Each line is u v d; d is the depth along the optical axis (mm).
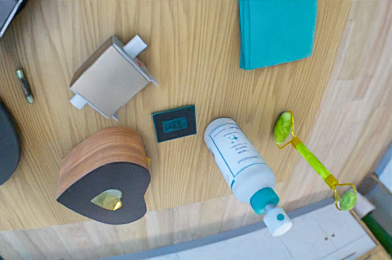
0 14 112
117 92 189
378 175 2489
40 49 172
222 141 249
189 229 1814
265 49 226
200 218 1766
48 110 204
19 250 1366
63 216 289
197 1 194
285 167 384
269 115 302
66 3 159
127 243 1677
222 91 258
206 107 264
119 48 170
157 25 196
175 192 330
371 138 2004
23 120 200
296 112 316
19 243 1325
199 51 223
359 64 1376
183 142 282
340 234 1982
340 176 2205
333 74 1349
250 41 221
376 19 1201
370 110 1725
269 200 200
